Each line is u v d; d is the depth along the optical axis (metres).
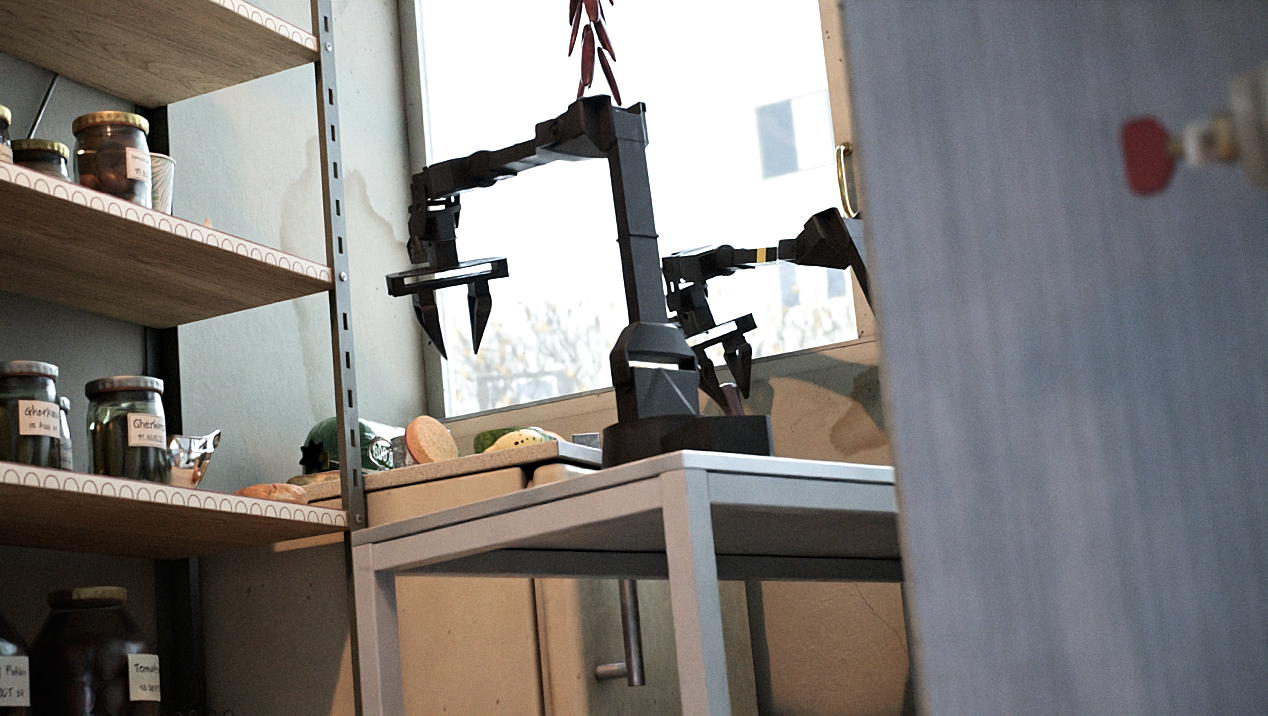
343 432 2.499
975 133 0.969
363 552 2.058
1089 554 0.914
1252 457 0.888
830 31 3.018
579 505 1.847
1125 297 0.924
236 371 2.844
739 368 2.896
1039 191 0.950
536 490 1.886
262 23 2.500
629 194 2.148
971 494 0.943
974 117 0.970
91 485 2.067
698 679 1.725
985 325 0.952
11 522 2.195
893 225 0.981
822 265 2.657
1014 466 0.936
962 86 0.975
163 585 2.609
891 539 2.472
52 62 2.554
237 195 2.920
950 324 0.960
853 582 2.858
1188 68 0.926
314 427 2.803
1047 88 0.955
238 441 2.819
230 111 2.942
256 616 2.582
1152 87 0.932
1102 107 0.942
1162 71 0.931
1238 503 0.888
